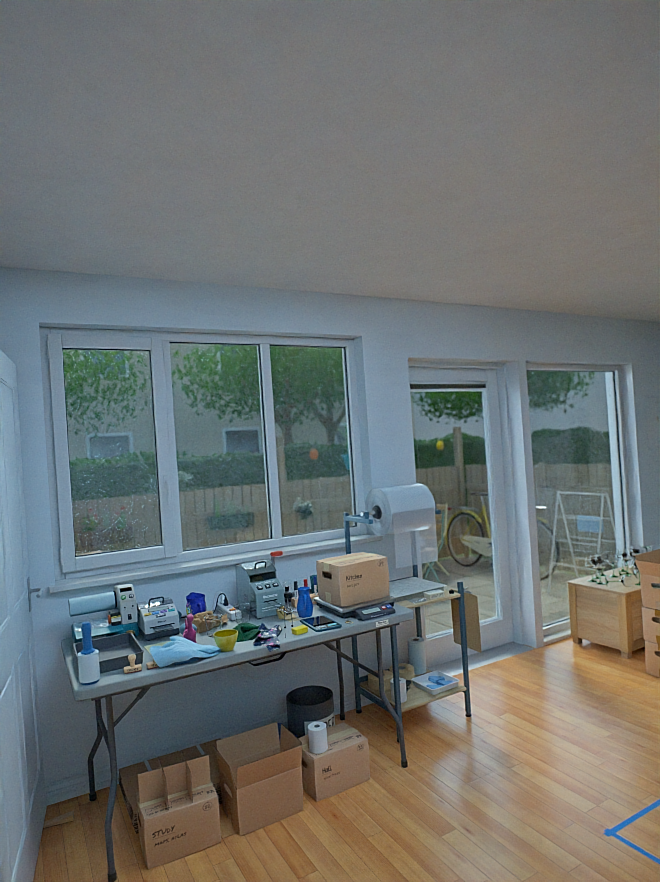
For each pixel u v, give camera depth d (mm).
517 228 2570
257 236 2470
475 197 2210
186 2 1158
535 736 2955
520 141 1805
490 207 2316
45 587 2659
